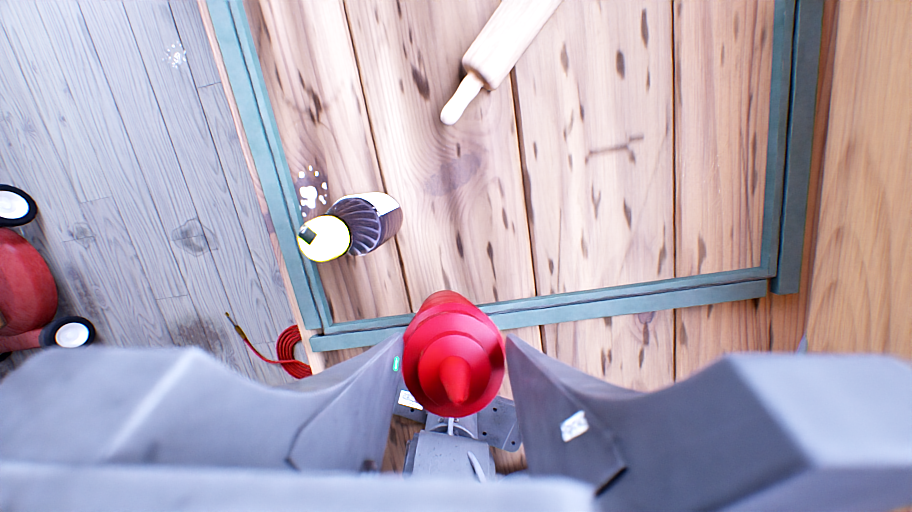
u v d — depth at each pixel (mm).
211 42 319
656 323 354
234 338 1475
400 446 428
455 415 139
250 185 1281
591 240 337
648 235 330
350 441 78
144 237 1382
